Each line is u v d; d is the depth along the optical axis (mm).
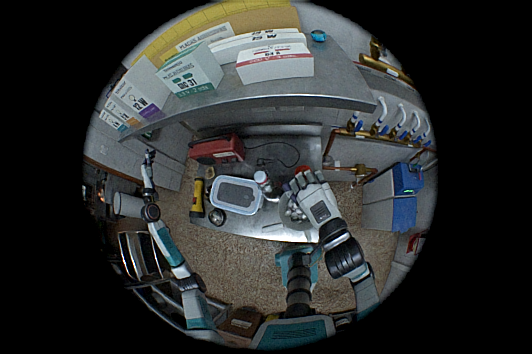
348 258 186
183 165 1822
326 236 243
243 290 1235
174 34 144
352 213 1222
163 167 1492
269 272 1252
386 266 872
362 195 1239
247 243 1397
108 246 1706
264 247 1347
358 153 713
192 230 1581
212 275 1361
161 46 165
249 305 1151
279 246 1317
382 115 308
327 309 915
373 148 615
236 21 143
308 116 505
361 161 809
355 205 1235
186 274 379
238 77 162
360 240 1111
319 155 571
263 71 133
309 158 578
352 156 766
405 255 656
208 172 636
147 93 152
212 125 634
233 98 150
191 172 1812
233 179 542
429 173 533
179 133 1720
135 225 1900
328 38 163
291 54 114
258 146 641
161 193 1872
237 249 1400
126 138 242
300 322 222
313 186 295
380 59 149
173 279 1376
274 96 138
